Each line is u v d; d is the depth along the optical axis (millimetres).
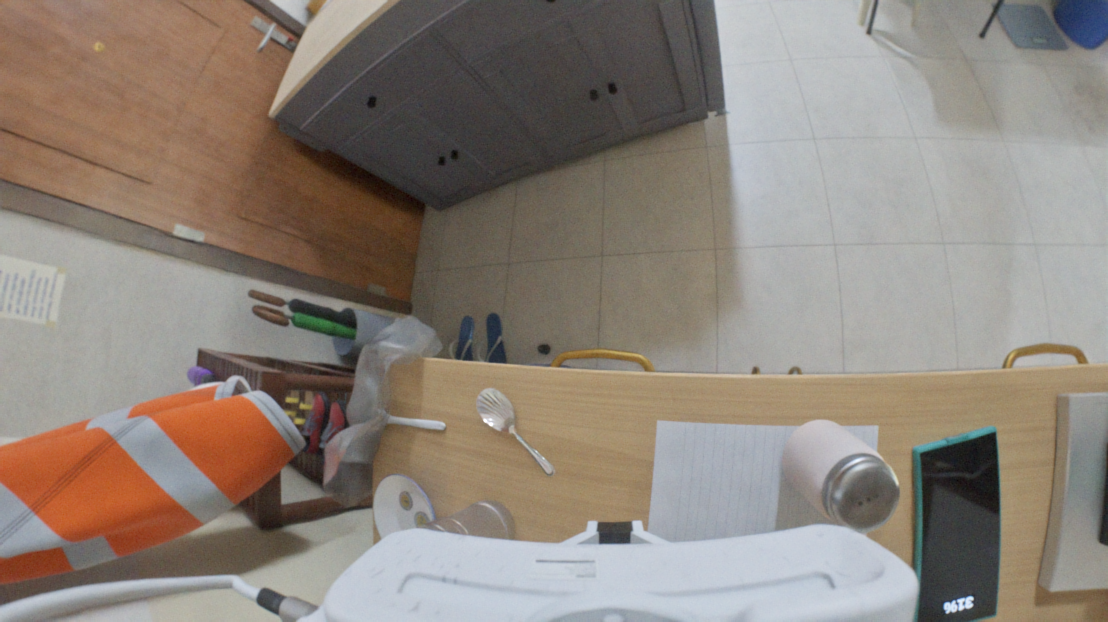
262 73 921
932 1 811
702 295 1116
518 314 1399
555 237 1393
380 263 1499
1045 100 580
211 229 842
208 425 327
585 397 311
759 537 118
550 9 727
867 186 920
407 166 1284
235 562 349
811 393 233
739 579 92
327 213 1249
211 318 849
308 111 900
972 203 736
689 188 1196
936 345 756
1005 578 122
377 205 1477
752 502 235
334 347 1239
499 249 1500
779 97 1095
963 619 125
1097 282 472
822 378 231
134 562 244
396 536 131
